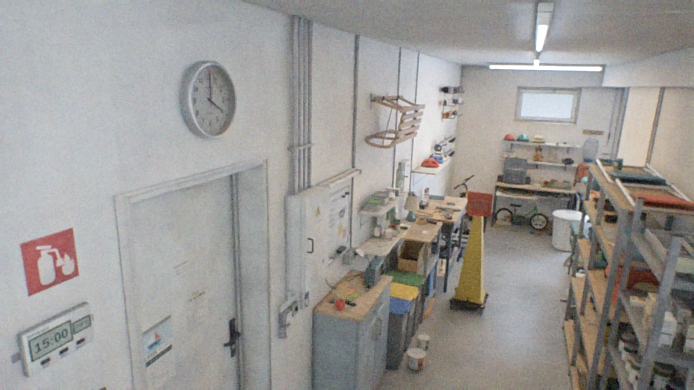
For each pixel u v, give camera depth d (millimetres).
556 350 4302
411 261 4621
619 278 3171
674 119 3660
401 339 3877
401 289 4183
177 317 2062
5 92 1108
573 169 7731
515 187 8134
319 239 2685
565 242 6844
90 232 1377
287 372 2800
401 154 4769
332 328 3022
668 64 3800
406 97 4678
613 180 3491
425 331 4554
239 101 2001
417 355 3929
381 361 3621
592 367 3021
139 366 1625
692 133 3224
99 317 1446
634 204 2765
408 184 4901
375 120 3818
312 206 2537
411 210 4987
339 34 2917
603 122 7412
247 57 2018
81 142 1313
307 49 2535
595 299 3184
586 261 3856
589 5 1759
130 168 1489
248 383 2628
